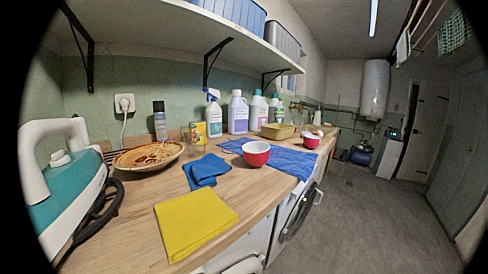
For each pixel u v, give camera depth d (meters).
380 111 1.569
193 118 0.626
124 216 0.116
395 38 0.916
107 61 0.247
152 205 0.156
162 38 0.326
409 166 1.456
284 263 0.651
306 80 1.634
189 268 0.094
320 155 0.457
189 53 0.501
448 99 0.830
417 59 1.046
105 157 0.267
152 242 0.099
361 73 1.952
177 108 0.546
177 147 0.334
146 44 0.332
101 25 0.135
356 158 2.114
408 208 0.912
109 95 0.293
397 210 0.941
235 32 0.363
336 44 1.635
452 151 0.602
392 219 0.846
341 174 1.879
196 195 0.188
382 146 1.809
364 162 2.008
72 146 0.103
